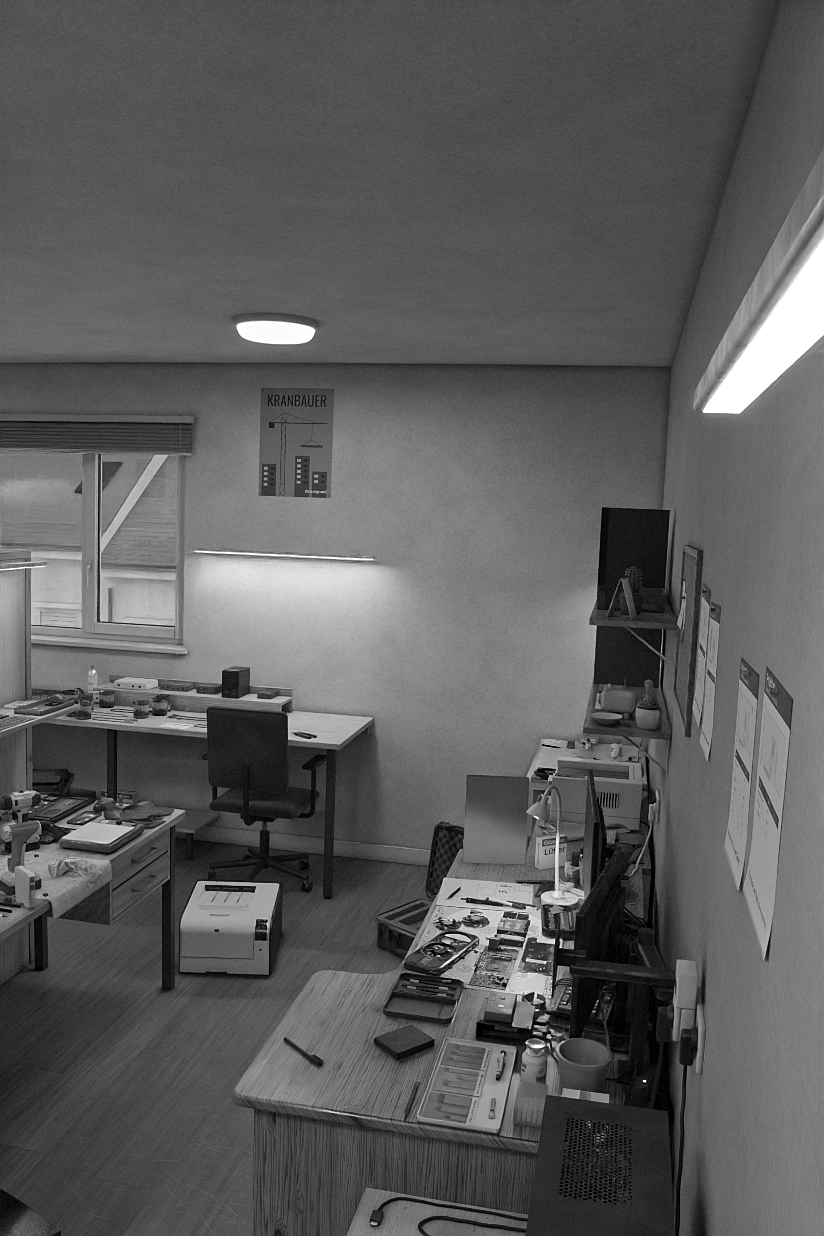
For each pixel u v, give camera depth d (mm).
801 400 1111
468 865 3529
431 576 5470
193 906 4324
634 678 4046
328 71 1780
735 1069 1281
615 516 3838
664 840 3211
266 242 2985
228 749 4963
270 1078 2150
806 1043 867
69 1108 3211
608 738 5362
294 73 1793
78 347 5179
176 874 5336
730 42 1599
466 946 2807
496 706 5468
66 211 2712
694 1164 1663
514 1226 1884
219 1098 3313
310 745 4966
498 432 5319
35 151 2238
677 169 2212
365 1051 2277
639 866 3579
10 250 3160
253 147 2182
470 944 2824
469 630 5457
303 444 5541
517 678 5430
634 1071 2199
